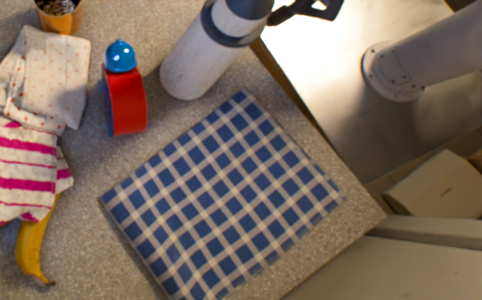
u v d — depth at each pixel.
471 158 1.415
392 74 0.738
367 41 0.811
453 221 0.537
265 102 0.647
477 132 1.509
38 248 0.564
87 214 0.602
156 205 0.593
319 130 0.768
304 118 0.637
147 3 0.707
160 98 0.653
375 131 0.755
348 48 0.807
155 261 0.562
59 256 0.585
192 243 0.580
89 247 0.587
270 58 0.825
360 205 0.595
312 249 0.579
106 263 0.580
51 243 0.590
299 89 0.784
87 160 0.626
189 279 0.556
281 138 0.621
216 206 0.595
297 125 0.634
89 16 0.702
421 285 0.463
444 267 0.467
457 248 0.485
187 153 0.620
